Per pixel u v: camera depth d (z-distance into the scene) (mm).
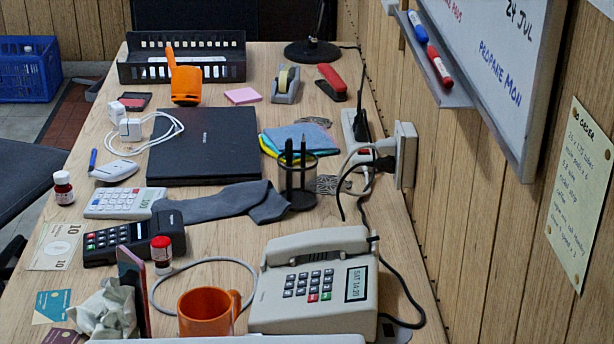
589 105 680
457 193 1150
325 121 1895
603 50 651
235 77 2101
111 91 2049
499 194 942
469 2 1018
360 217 1519
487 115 920
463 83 1032
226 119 1839
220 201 1540
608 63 642
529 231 838
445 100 990
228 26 3213
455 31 1094
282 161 1709
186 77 1911
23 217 2875
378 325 1234
